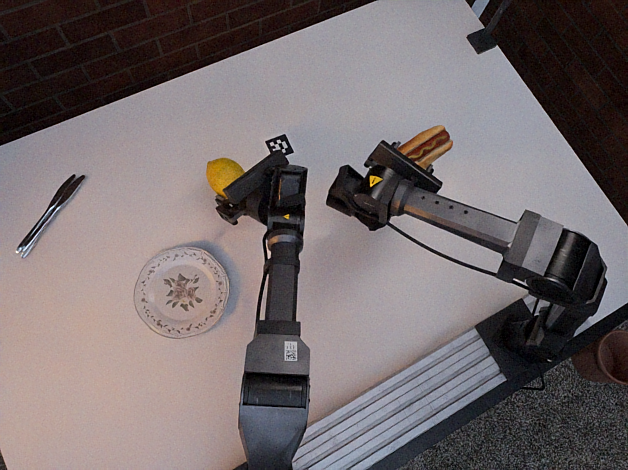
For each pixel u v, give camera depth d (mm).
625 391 1893
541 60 1931
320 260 1020
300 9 1469
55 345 920
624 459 1818
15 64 1131
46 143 1034
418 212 663
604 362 1908
